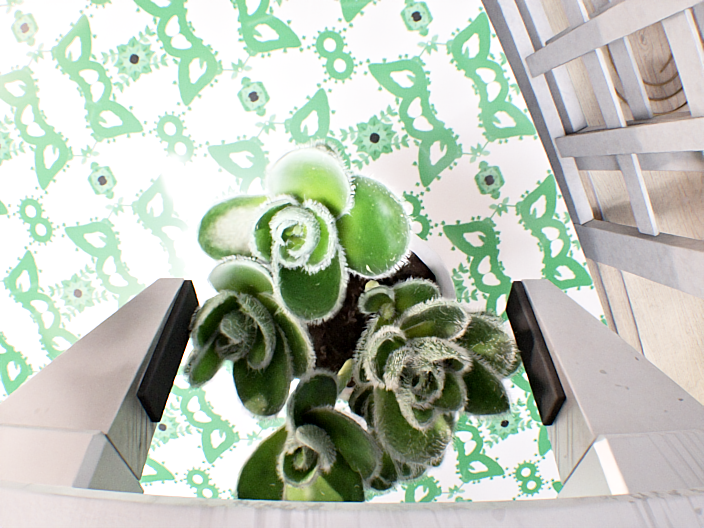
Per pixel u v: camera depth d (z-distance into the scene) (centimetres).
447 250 37.9
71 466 6.2
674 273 44.5
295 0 33.3
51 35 32.8
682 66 33.0
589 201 66.2
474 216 37.4
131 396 7.7
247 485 11.4
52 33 32.8
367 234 10.0
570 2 42.7
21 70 33.3
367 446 10.4
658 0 31.3
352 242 10.3
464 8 33.9
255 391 10.6
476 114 35.7
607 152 47.9
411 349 8.9
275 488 11.7
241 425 40.4
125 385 7.7
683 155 40.5
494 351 9.3
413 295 10.7
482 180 36.8
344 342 12.7
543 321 9.0
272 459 12.0
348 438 10.9
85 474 6.2
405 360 8.6
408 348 8.9
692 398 7.3
